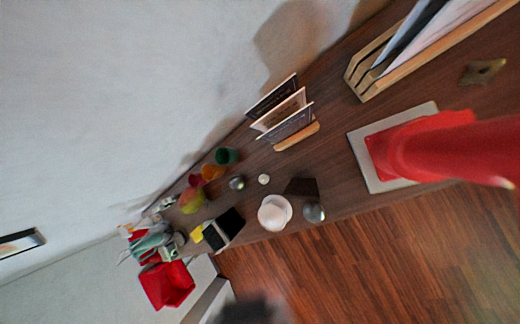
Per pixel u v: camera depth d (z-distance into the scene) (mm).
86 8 92
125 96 182
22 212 255
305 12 198
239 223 484
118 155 287
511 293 695
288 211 420
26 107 122
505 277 699
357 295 1168
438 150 148
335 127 332
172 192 722
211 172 557
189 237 719
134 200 630
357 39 279
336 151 340
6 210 222
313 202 355
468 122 173
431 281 894
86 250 1078
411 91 254
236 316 72
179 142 378
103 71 140
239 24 172
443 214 821
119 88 168
